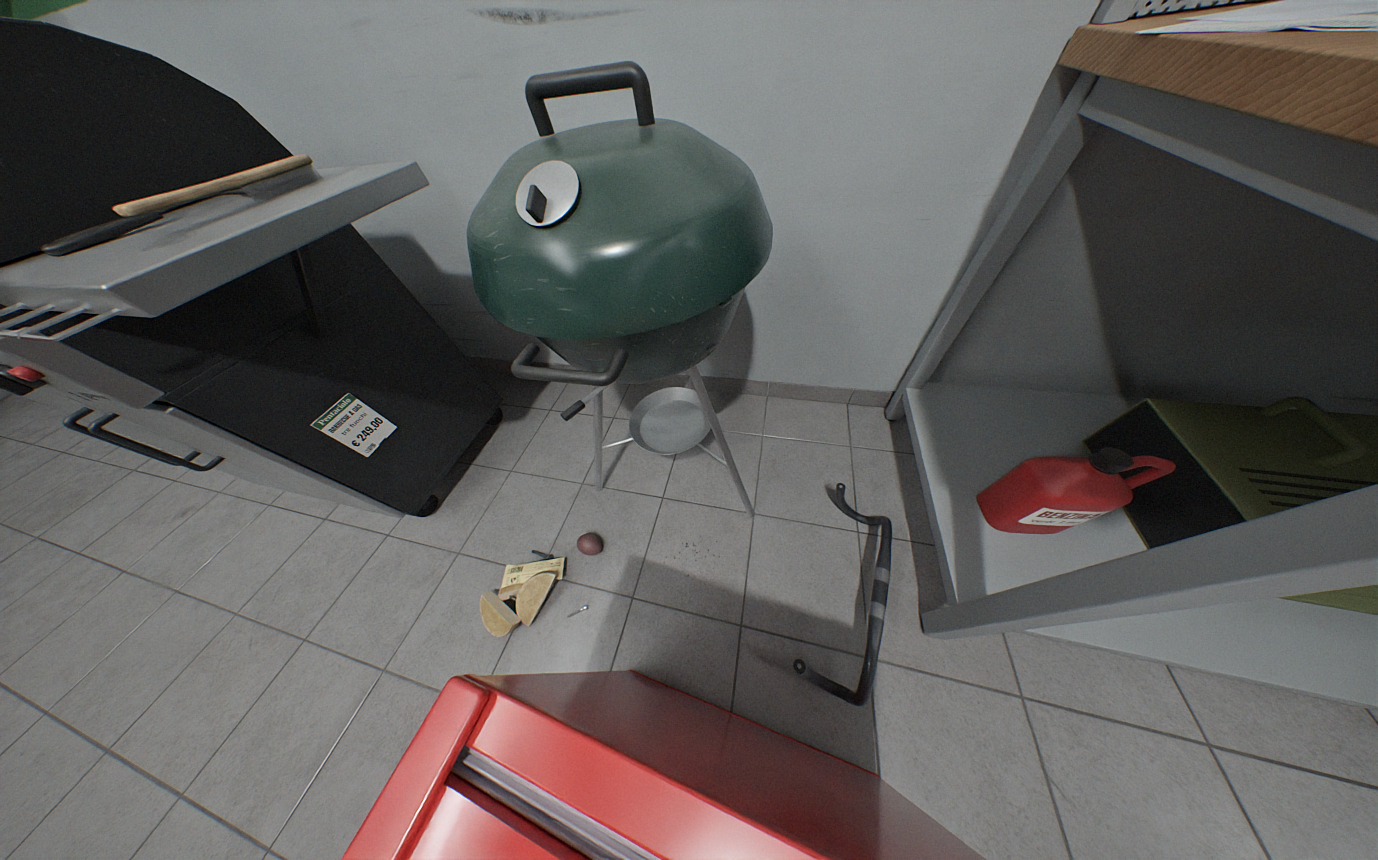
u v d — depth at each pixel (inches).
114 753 30.79
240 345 25.08
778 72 23.13
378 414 34.38
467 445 45.43
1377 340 27.53
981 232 27.81
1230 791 22.47
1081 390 37.41
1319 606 22.87
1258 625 22.60
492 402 48.76
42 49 17.40
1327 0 14.53
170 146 21.27
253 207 19.60
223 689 33.10
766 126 25.55
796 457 42.75
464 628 34.22
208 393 23.89
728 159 16.94
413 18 25.21
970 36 20.12
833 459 41.96
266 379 26.57
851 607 31.64
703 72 23.97
